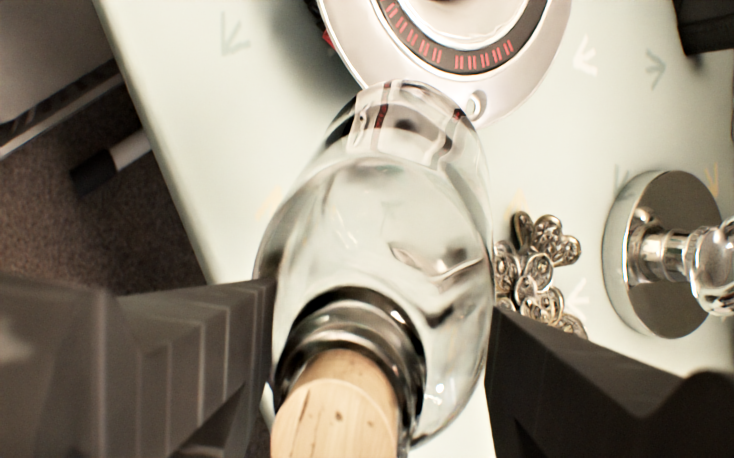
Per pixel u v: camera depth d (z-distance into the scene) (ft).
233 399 0.372
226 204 1.047
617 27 1.245
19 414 0.185
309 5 1.054
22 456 0.184
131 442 0.244
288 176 1.074
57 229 3.639
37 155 3.598
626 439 0.256
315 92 1.083
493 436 0.410
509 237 1.191
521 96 0.965
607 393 0.276
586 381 0.293
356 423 0.332
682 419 0.221
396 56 0.891
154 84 1.011
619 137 1.252
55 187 3.630
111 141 3.708
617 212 1.231
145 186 3.768
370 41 0.886
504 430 0.391
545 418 0.334
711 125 1.316
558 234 1.115
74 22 3.621
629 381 0.296
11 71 3.535
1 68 3.520
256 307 0.387
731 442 0.196
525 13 0.940
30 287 0.202
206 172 1.037
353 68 0.896
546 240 1.125
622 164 1.256
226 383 0.347
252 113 1.055
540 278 1.129
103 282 3.716
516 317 0.402
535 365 0.352
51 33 3.588
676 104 1.289
